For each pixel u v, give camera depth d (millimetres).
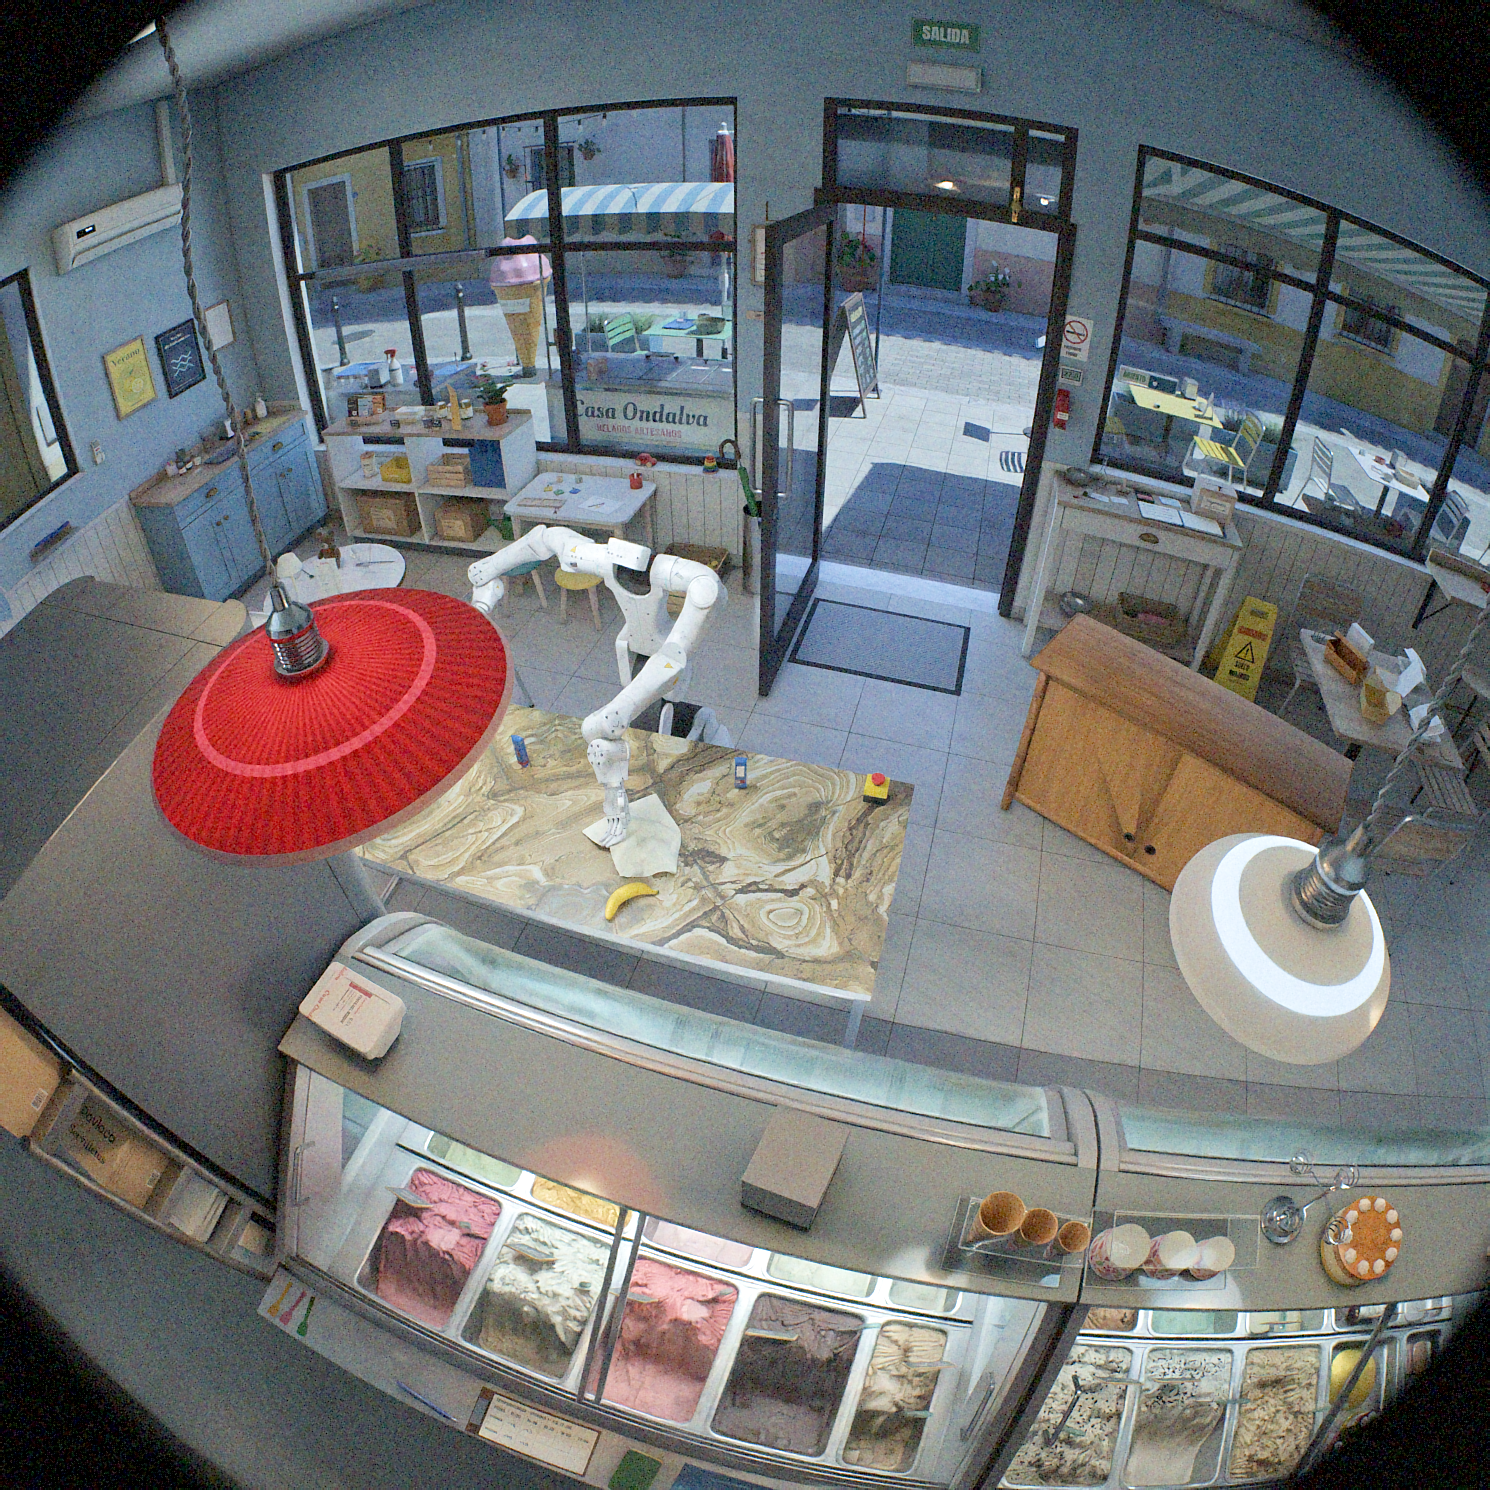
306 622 614
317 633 635
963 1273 983
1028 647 4084
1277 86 2055
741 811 2419
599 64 2902
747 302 3639
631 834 2317
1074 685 2773
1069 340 3283
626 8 2663
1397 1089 2225
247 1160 1142
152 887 923
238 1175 1115
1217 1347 1172
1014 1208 914
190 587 4282
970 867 3143
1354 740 2612
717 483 4385
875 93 2749
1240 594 3793
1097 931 2900
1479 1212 852
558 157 3431
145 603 1105
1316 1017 443
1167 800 2751
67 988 765
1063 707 2898
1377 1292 813
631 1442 1030
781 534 3544
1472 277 2220
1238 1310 867
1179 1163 1091
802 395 3381
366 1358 1093
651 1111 1190
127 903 876
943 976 2789
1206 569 3757
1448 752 2534
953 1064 2535
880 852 2306
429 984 1346
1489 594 306
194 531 4072
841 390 7008
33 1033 785
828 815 2408
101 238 2810
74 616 1095
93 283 3031
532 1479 1501
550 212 3615
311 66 3021
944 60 2548
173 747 617
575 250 3745
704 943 2087
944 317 9388
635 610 2497
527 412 4377
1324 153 2171
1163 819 2804
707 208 3610
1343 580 3490
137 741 869
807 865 2274
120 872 860
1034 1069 2503
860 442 6100
